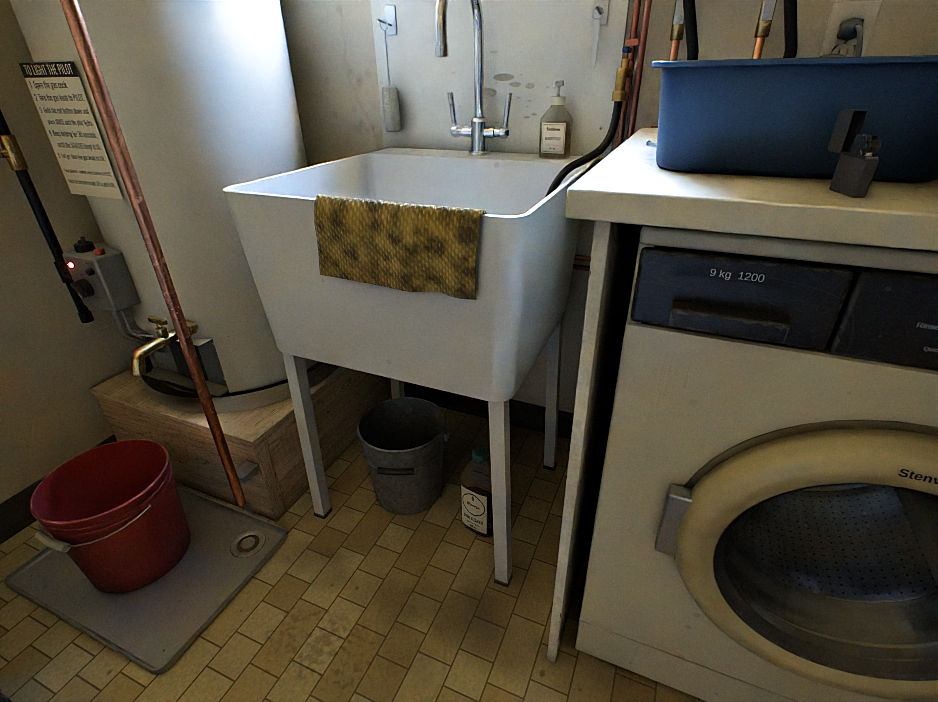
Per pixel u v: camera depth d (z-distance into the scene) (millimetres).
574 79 1105
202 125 997
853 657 698
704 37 989
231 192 865
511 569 1145
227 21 964
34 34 917
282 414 1258
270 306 981
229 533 1271
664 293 588
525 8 1079
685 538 696
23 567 1183
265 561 1195
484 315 786
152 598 1115
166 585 1143
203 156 1019
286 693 946
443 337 844
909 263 482
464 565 1185
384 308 863
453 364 867
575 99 1123
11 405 1230
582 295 1347
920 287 486
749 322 540
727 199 463
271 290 956
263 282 953
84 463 1167
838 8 891
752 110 522
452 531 1274
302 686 956
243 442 1180
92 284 1111
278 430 1247
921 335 504
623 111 1083
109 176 1012
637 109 1093
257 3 1013
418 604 1100
